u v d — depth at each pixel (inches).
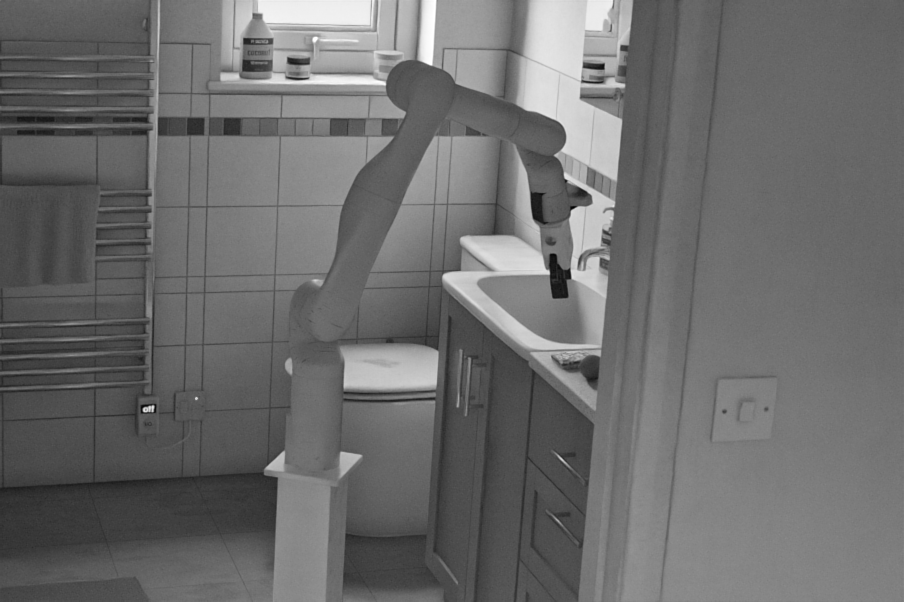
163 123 188.77
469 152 200.65
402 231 200.78
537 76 190.30
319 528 124.03
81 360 193.22
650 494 89.12
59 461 195.65
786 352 89.93
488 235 195.29
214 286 195.61
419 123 118.92
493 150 201.50
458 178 201.12
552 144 127.83
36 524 185.76
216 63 189.09
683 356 87.45
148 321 190.67
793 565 93.80
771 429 90.57
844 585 95.24
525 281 166.47
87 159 187.29
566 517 137.77
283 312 199.01
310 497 123.61
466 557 161.00
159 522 188.30
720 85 84.54
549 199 130.93
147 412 193.39
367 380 181.66
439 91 118.86
